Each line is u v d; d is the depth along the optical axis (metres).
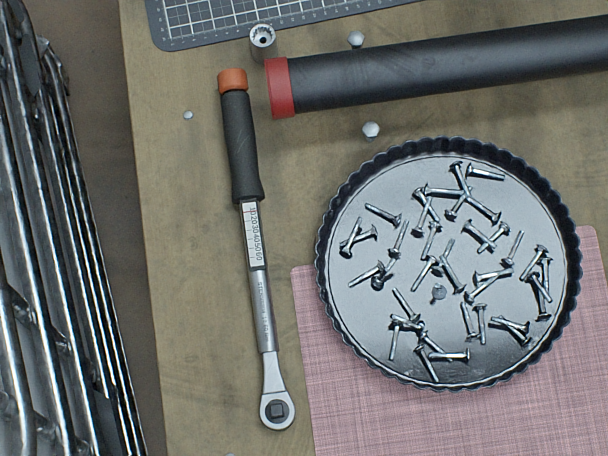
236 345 1.390
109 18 2.464
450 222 1.418
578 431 1.354
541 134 1.447
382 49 1.377
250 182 1.403
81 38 2.454
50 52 2.328
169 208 1.434
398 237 1.407
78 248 1.998
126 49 1.488
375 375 1.376
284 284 1.407
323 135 1.453
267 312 1.374
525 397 1.365
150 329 2.296
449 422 1.360
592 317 1.387
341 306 1.395
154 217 1.432
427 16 1.490
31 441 1.288
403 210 1.423
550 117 1.453
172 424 1.368
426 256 1.408
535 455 1.349
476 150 1.430
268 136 1.455
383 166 1.438
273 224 1.426
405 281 1.401
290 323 1.395
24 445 1.284
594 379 1.369
